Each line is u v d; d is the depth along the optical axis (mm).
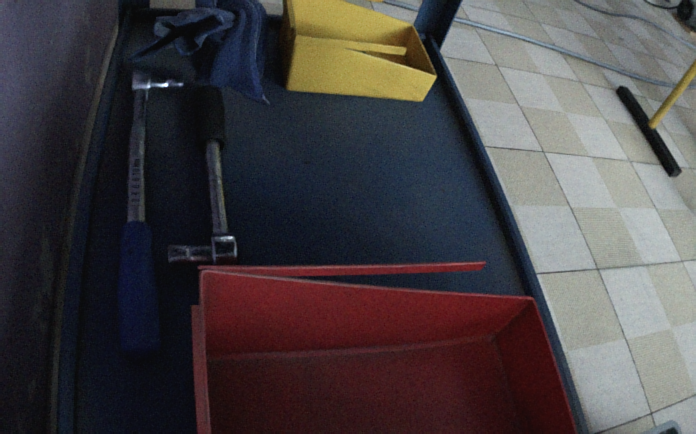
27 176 434
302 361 358
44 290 492
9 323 373
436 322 360
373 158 504
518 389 367
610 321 842
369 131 526
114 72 471
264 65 552
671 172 1186
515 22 1472
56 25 485
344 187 471
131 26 538
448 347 393
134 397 311
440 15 640
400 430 342
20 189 414
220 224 387
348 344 363
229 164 454
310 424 330
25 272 428
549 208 980
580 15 1704
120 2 514
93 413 295
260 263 401
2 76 345
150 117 465
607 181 1095
